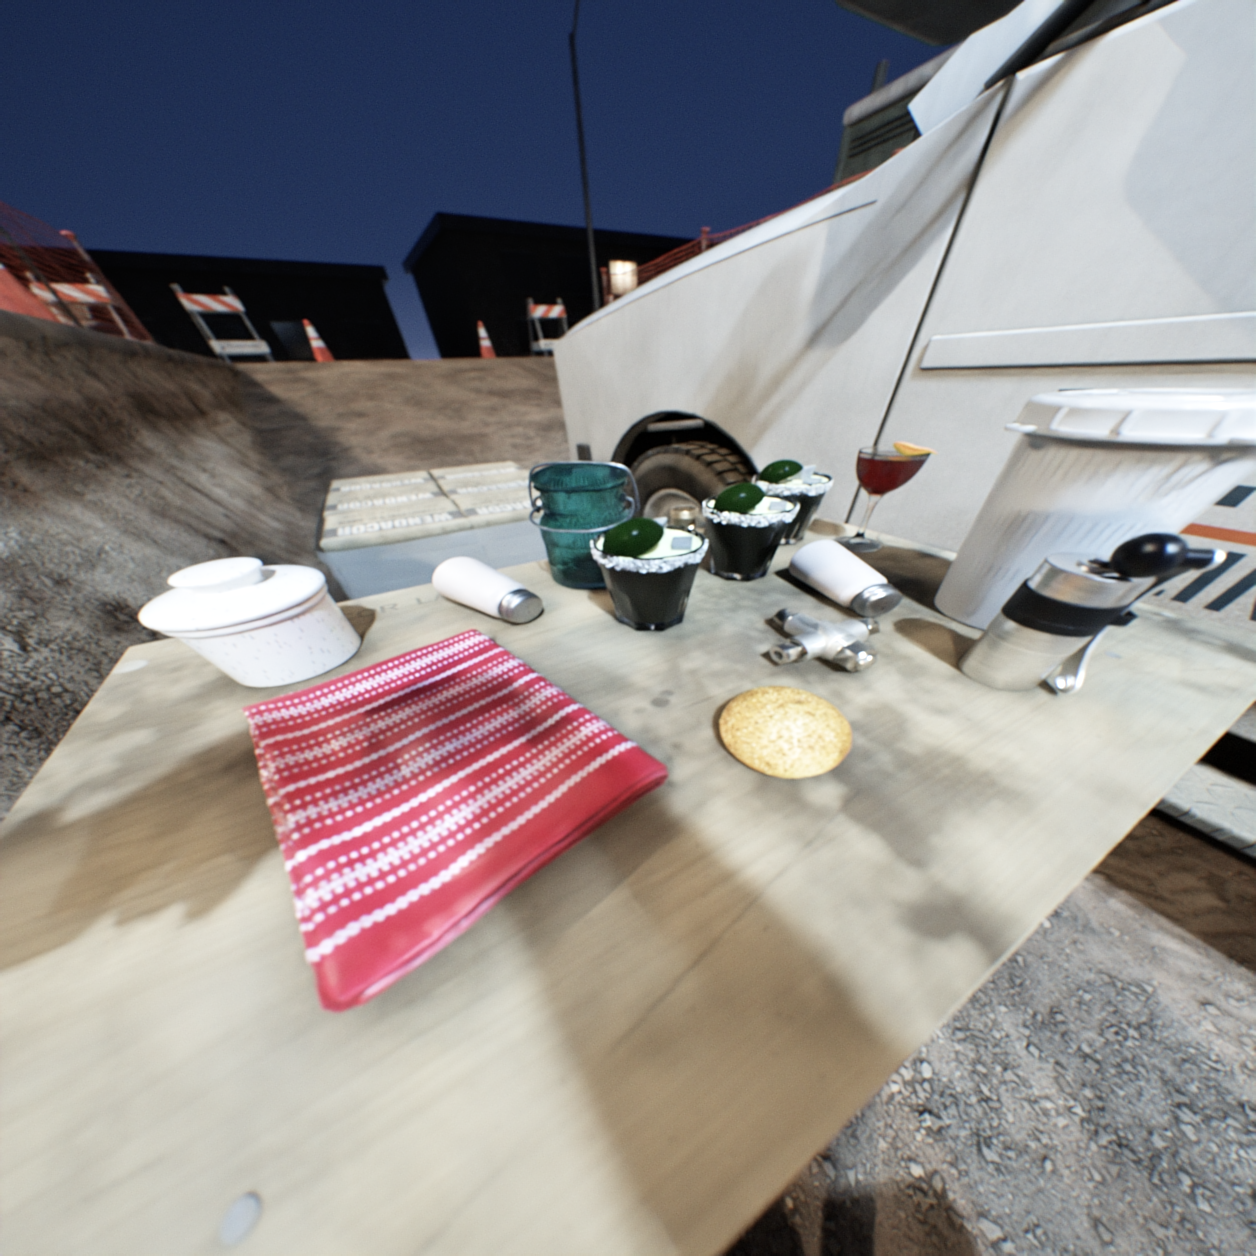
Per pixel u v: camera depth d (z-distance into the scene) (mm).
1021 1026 630
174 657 355
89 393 1687
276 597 281
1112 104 424
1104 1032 622
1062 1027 628
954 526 717
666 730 264
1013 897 176
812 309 755
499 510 1331
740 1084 133
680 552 311
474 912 163
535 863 178
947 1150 534
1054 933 730
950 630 351
